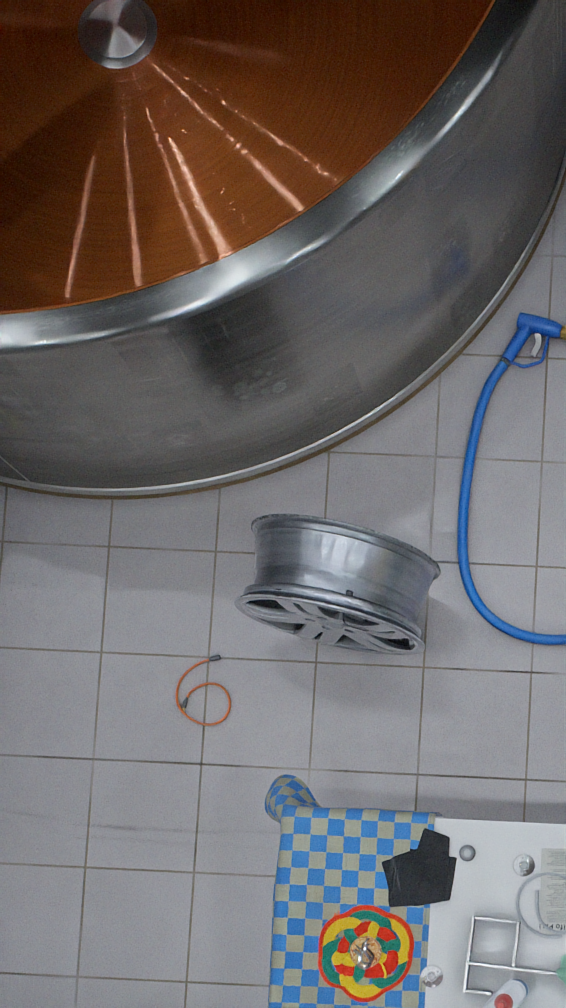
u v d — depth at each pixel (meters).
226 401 3.177
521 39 2.833
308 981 2.692
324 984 2.692
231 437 3.371
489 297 3.585
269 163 3.589
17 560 3.623
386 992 2.690
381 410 3.613
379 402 3.574
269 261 2.728
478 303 3.546
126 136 3.608
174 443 3.321
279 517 3.166
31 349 2.725
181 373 2.981
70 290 3.556
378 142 3.582
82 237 3.574
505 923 2.701
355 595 3.165
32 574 3.620
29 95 3.618
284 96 3.606
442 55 3.594
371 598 3.186
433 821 2.710
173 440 3.303
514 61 2.857
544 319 3.624
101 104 3.619
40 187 3.590
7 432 3.198
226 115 3.608
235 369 3.046
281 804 2.747
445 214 3.025
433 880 2.697
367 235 2.840
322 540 3.140
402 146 2.745
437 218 3.007
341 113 3.594
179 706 3.578
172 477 3.532
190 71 3.625
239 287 2.727
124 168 3.597
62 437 3.216
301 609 3.197
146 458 3.385
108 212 3.583
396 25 3.607
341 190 2.739
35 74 3.624
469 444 3.616
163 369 2.942
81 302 2.723
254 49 3.621
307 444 3.576
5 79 3.620
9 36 3.630
